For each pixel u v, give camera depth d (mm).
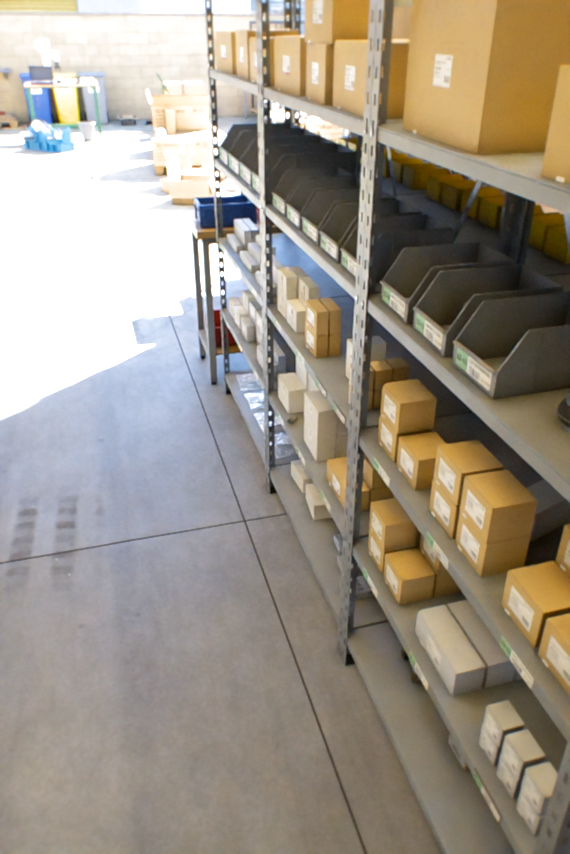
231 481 3212
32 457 3392
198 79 14739
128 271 5905
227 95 15040
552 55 1109
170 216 7559
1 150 11359
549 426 1140
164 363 4320
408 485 1656
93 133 12153
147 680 2245
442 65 1237
